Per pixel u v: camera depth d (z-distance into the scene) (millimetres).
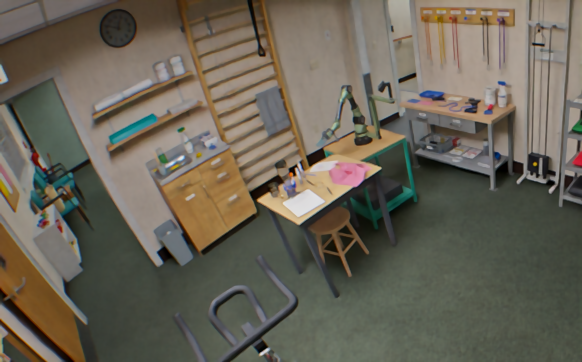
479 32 3258
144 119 2093
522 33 3089
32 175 2588
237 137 3053
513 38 3154
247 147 3193
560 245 3116
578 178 3530
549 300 2635
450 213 3425
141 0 1779
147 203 2389
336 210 2655
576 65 3055
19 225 1616
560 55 3047
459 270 2841
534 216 3427
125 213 2190
